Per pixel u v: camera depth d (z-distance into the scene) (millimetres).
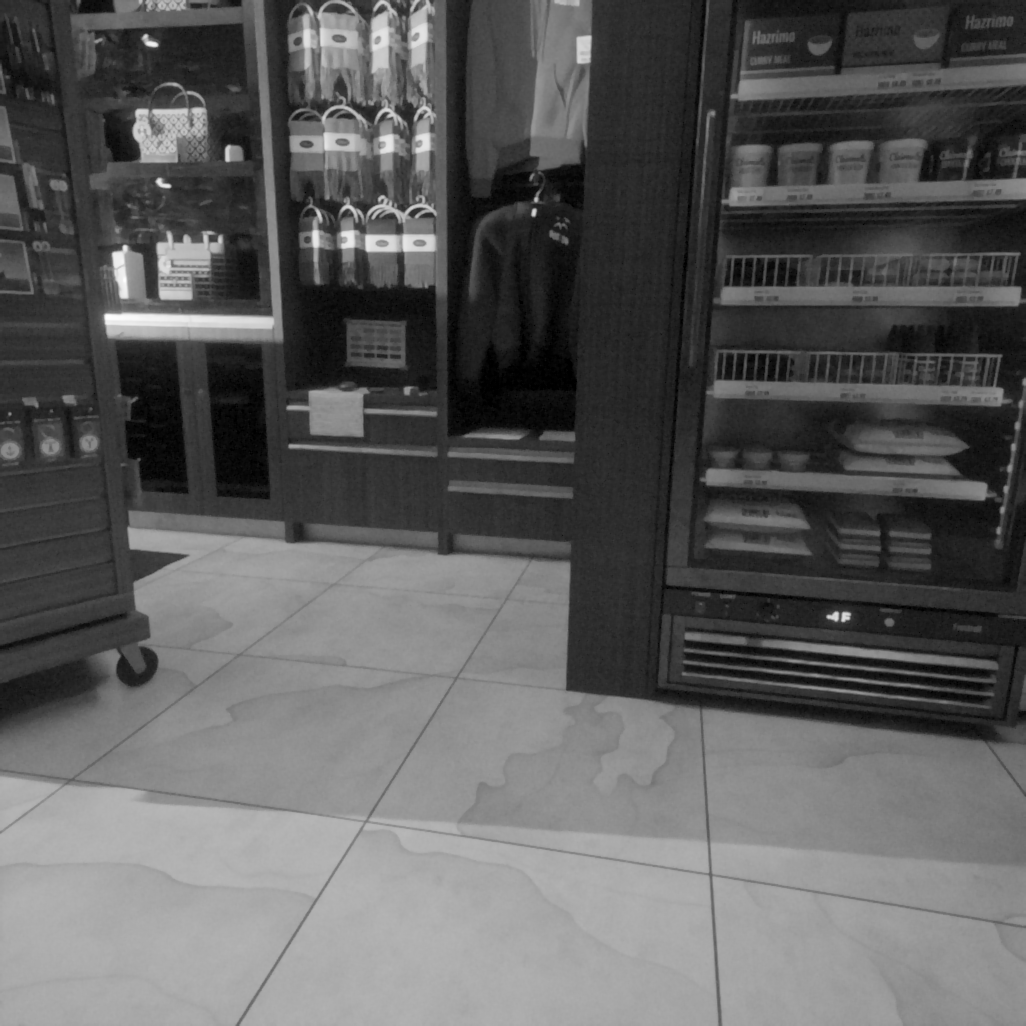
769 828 1452
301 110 2918
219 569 2881
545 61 2723
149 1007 1063
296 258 3094
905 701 1789
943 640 1742
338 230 3011
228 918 1216
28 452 1683
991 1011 1083
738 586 1790
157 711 1842
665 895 1277
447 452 2997
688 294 1670
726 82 1572
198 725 1781
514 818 1465
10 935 1183
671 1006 1074
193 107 3331
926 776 1633
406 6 2886
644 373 1756
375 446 3068
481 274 2848
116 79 3373
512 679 2031
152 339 3144
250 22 2801
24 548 1708
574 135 2738
